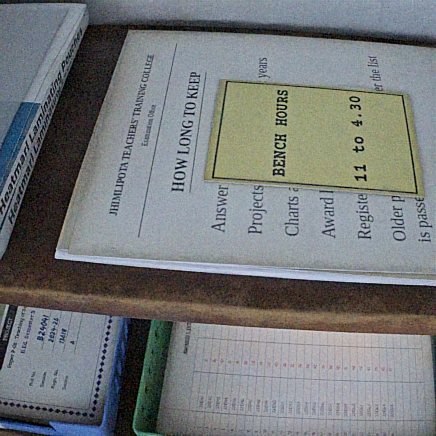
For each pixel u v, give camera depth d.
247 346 0.661
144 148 0.380
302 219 0.343
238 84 0.414
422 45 0.460
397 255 0.325
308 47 0.442
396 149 0.373
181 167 0.369
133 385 0.645
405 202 0.348
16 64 0.406
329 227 0.339
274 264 0.324
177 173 0.367
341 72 0.423
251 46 0.443
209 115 0.397
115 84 0.420
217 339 0.667
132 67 0.432
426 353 0.645
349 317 0.316
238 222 0.343
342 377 0.633
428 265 0.320
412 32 0.463
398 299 0.319
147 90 0.415
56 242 0.349
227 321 0.331
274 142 0.379
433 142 0.379
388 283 0.325
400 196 0.351
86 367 0.649
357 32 0.471
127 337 0.661
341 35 0.468
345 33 0.473
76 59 0.456
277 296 0.323
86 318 0.688
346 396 0.619
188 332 0.674
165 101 0.407
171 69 0.429
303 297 0.322
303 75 0.421
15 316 0.690
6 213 0.344
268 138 0.381
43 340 0.670
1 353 0.660
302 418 0.606
